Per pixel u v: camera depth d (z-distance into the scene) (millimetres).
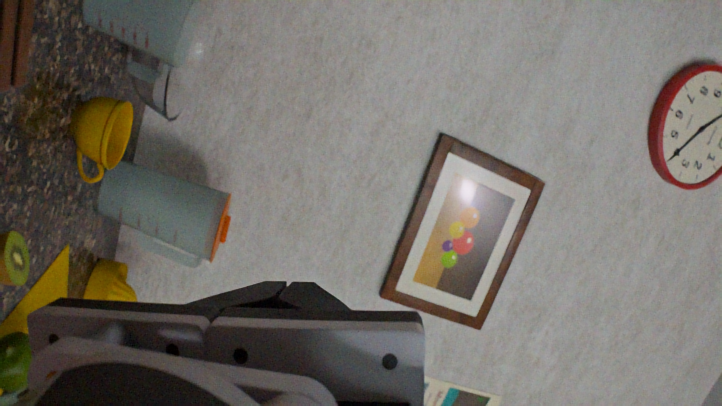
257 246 992
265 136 926
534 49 938
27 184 480
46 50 440
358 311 91
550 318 1145
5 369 464
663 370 1264
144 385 53
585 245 1094
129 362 58
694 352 1262
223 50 867
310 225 992
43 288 593
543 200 1043
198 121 900
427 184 974
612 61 965
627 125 1015
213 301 133
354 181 976
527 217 1025
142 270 975
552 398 1230
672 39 966
